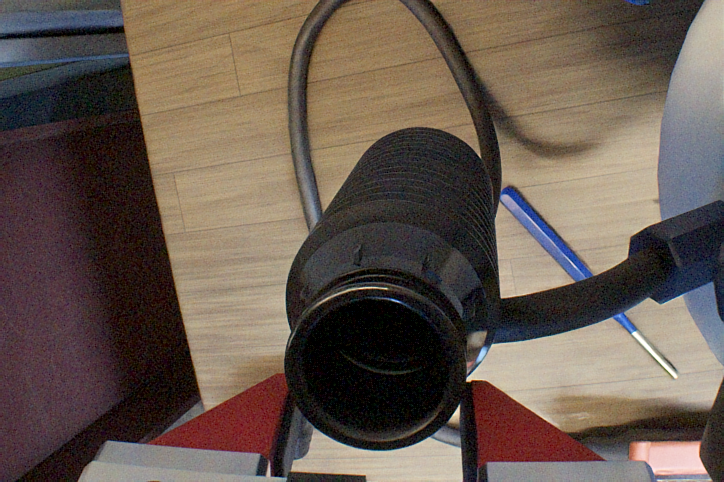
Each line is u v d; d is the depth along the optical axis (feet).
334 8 1.983
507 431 0.607
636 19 1.816
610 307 0.730
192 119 2.158
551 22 1.871
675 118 0.928
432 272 0.632
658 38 1.805
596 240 1.877
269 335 2.141
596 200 1.871
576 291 0.730
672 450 1.670
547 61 1.880
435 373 0.688
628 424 1.883
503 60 1.909
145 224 3.925
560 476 0.533
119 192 3.803
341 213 0.698
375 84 2.003
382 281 0.601
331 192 2.057
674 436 1.779
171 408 3.398
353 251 0.645
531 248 1.922
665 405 1.855
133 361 3.678
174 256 2.208
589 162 1.869
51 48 4.067
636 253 0.791
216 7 2.113
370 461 2.085
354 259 0.624
